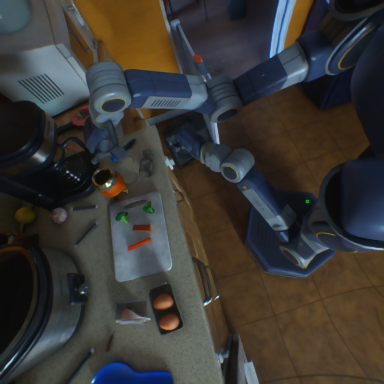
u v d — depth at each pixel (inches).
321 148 64.80
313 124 68.32
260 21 92.43
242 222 61.55
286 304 51.88
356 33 17.17
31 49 32.81
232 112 21.69
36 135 21.14
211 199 66.00
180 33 53.71
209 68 87.08
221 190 66.42
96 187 26.35
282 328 50.08
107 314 24.73
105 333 23.95
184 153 69.94
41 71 35.00
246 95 21.05
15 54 33.11
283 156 66.39
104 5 46.94
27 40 33.54
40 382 23.75
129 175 31.26
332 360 46.57
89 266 27.40
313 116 69.40
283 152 66.88
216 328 35.14
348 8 16.75
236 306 54.12
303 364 46.98
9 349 18.30
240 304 54.10
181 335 22.43
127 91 13.98
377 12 16.67
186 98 17.28
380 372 45.72
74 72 36.33
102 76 13.16
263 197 21.19
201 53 91.79
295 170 63.99
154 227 27.17
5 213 30.42
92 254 27.92
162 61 61.11
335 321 48.46
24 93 37.40
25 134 20.93
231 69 84.46
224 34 94.07
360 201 9.74
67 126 38.77
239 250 58.95
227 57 87.64
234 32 93.28
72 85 38.30
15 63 33.90
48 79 36.21
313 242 16.82
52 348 21.45
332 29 18.11
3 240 27.89
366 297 49.06
